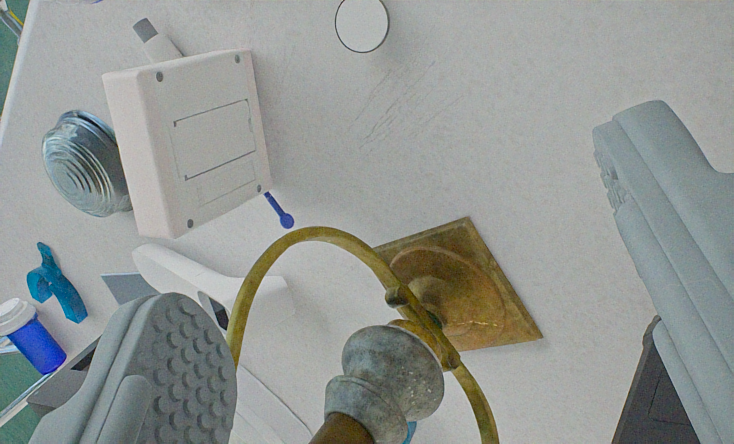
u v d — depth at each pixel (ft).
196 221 1.083
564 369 1.209
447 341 1.181
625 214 0.263
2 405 11.215
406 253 1.207
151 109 0.985
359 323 1.453
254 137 1.203
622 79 0.871
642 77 0.856
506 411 1.358
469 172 1.079
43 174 1.827
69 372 1.849
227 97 1.132
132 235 1.757
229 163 1.147
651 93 0.861
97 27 1.366
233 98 1.146
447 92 1.019
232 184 1.158
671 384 0.862
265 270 0.994
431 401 1.045
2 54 5.323
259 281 0.981
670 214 0.249
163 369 0.364
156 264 1.582
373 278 1.346
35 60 1.547
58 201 1.868
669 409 0.829
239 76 1.156
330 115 1.167
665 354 0.295
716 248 0.224
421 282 1.196
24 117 1.714
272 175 1.335
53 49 1.487
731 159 0.854
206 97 1.087
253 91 1.193
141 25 1.234
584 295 1.094
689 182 0.254
